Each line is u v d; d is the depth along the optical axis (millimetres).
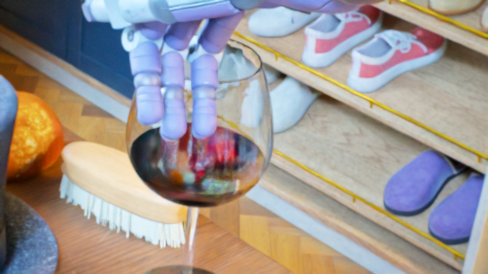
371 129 2665
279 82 2832
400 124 2309
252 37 2588
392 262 2418
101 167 955
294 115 2678
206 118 670
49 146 1015
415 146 2607
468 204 2355
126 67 2878
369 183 2516
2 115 818
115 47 2886
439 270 2386
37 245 922
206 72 681
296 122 2693
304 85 2705
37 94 3069
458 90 2387
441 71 2443
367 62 2356
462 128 2287
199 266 927
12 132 834
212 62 686
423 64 2456
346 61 2493
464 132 2277
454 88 2393
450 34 2157
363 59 2354
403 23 2596
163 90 672
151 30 658
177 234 943
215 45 684
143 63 658
